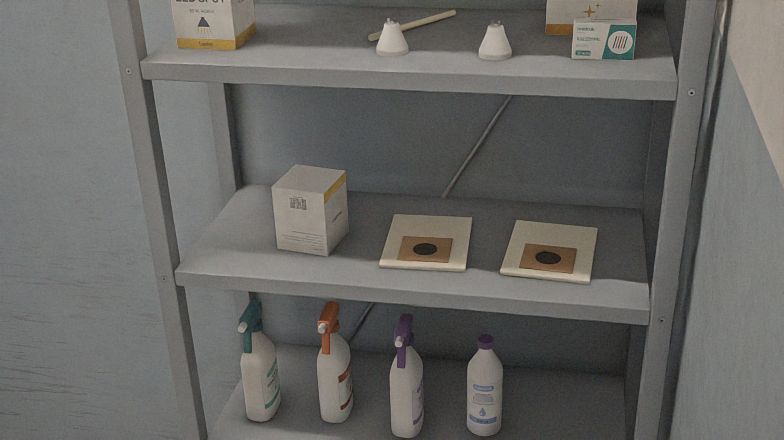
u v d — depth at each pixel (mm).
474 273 1565
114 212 2010
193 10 1443
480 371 1723
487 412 1758
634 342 1862
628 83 1290
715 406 1146
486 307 1509
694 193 1458
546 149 1744
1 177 2026
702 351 1275
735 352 1040
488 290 1516
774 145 912
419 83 1351
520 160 1765
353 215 1768
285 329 2068
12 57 1880
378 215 1765
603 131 1705
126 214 2006
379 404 1884
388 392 1918
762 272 927
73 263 2099
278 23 1594
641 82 1286
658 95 1290
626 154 1717
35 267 2126
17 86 1910
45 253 2101
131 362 2205
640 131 1692
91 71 1859
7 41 1865
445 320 1971
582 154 1734
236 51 1457
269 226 1738
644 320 1462
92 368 2239
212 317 2093
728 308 1100
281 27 1571
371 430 1815
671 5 1542
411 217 1734
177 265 1617
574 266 1558
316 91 1782
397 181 1838
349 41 1488
